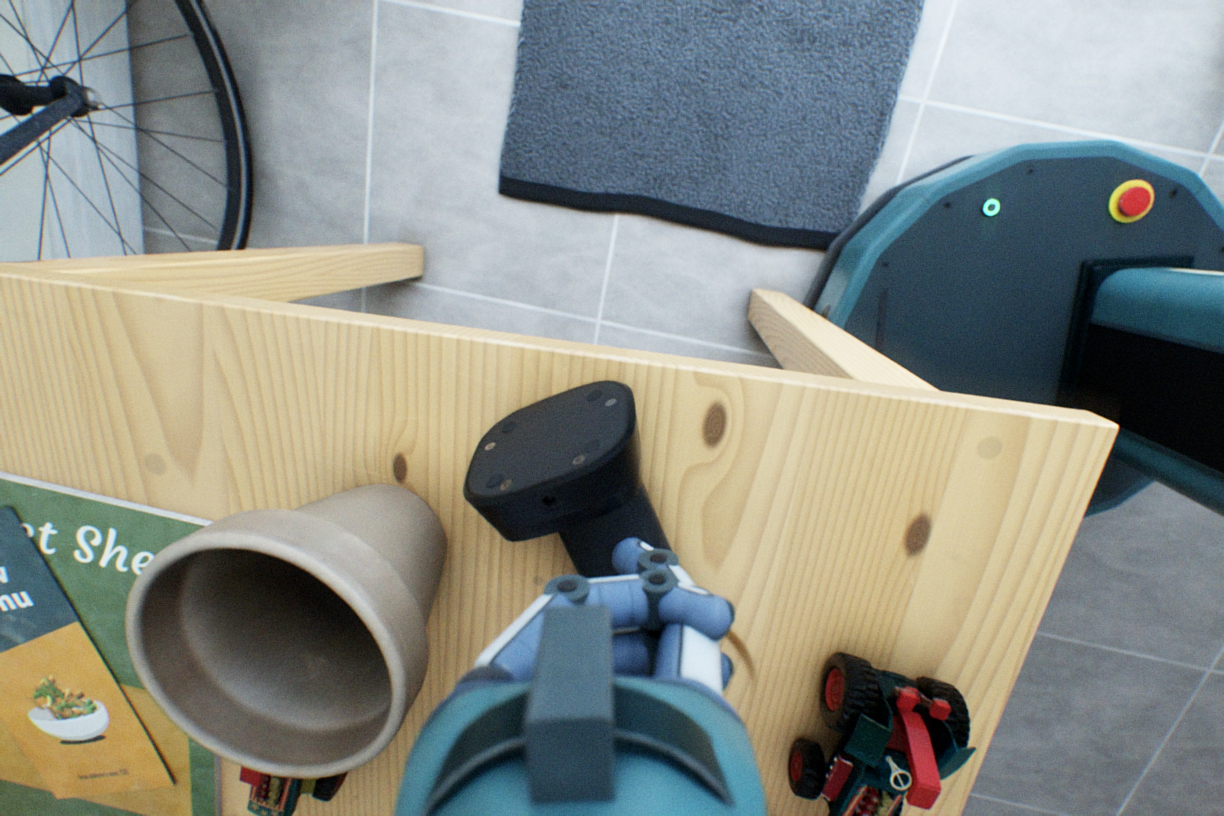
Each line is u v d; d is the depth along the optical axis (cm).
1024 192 67.6
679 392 27.2
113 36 92.0
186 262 52.1
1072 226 68.2
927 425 26.6
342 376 28.5
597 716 9.0
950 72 85.4
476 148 94.6
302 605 28.3
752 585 29.9
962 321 72.6
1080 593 108.8
